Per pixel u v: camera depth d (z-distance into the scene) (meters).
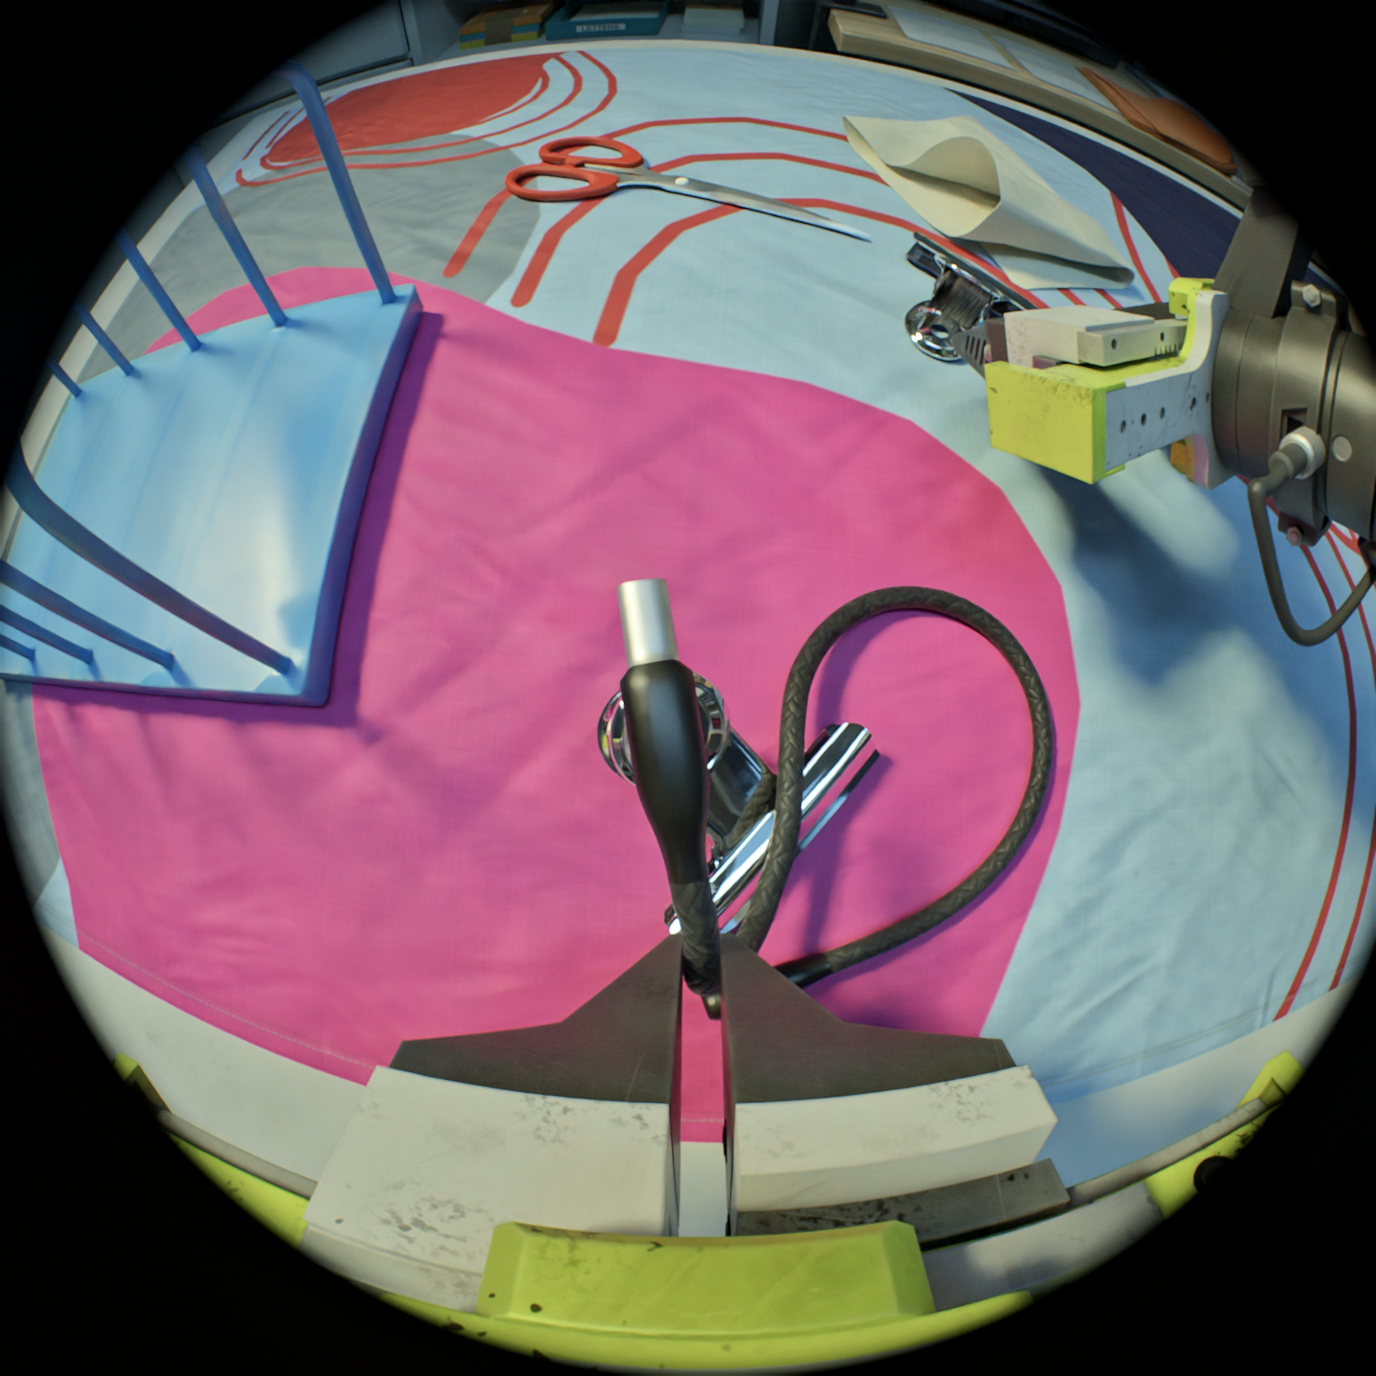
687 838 0.102
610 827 0.180
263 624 0.172
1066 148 0.332
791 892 0.177
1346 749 0.199
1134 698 0.199
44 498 0.065
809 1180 0.052
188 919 0.157
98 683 0.163
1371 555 0.099
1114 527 0.220
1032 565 0.212
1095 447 0.115
